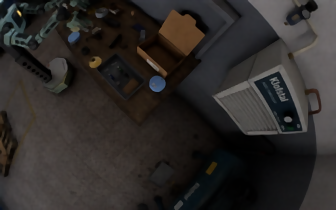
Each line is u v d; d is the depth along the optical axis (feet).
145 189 4.569
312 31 0.606
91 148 4.292
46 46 4.147
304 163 1.901
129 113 2.345
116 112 4.926
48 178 3.117
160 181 4.829
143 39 2.482
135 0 2.711
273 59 1.105
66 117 4.163
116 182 4.285
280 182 2.330
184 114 5.801
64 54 4.527
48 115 3.832
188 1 1.958
